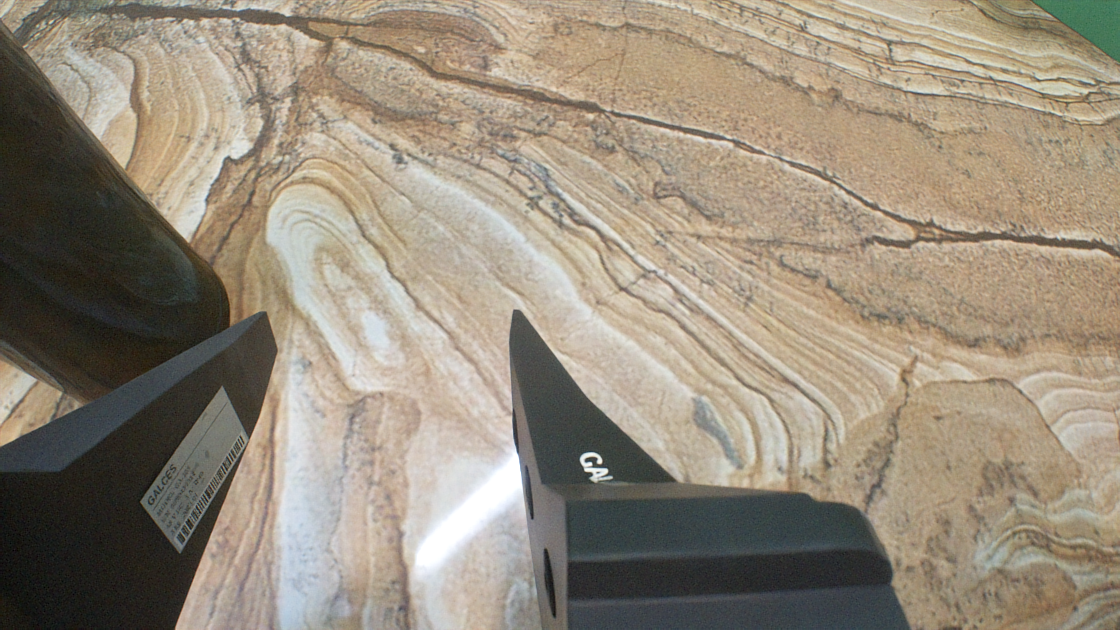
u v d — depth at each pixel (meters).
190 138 0.269
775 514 0.051
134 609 0.086
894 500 0.211
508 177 0.265
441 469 0.211
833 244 0.257
